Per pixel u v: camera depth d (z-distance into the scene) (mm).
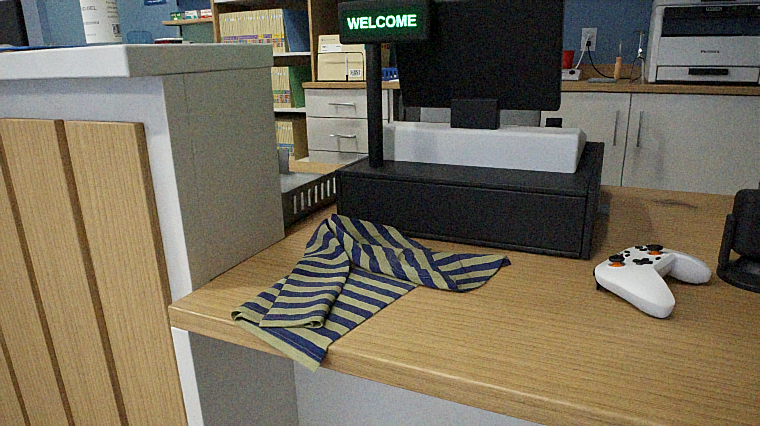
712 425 401
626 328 548
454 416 749
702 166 2076
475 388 470
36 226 753
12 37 1197
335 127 2757
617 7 2447
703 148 2056
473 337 541
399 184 810
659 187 2169
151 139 616
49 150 686
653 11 2183
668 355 497
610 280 597
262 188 779
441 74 842
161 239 660
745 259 642
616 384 457
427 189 792
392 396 787
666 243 779
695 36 2041
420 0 745
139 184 627
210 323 600
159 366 721
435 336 545
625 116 2146
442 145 866
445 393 486
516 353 510
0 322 894
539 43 750
